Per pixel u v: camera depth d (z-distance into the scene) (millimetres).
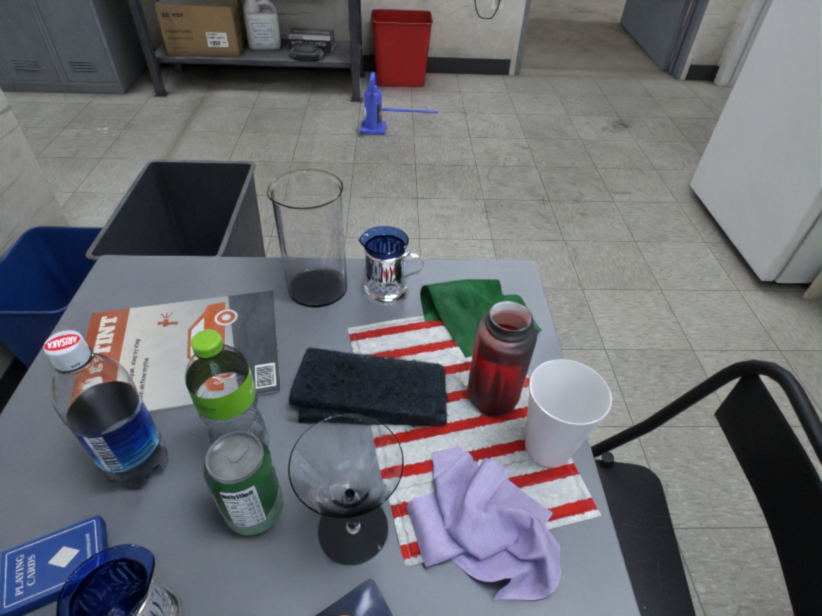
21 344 1413
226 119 2928
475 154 2748
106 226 1241
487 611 540
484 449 671
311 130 2872
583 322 1895
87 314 817
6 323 1349
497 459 662
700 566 1303
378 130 2858
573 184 2570
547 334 822
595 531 603
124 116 2909
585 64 3738
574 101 3274
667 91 3442
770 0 3170
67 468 635
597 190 2538
